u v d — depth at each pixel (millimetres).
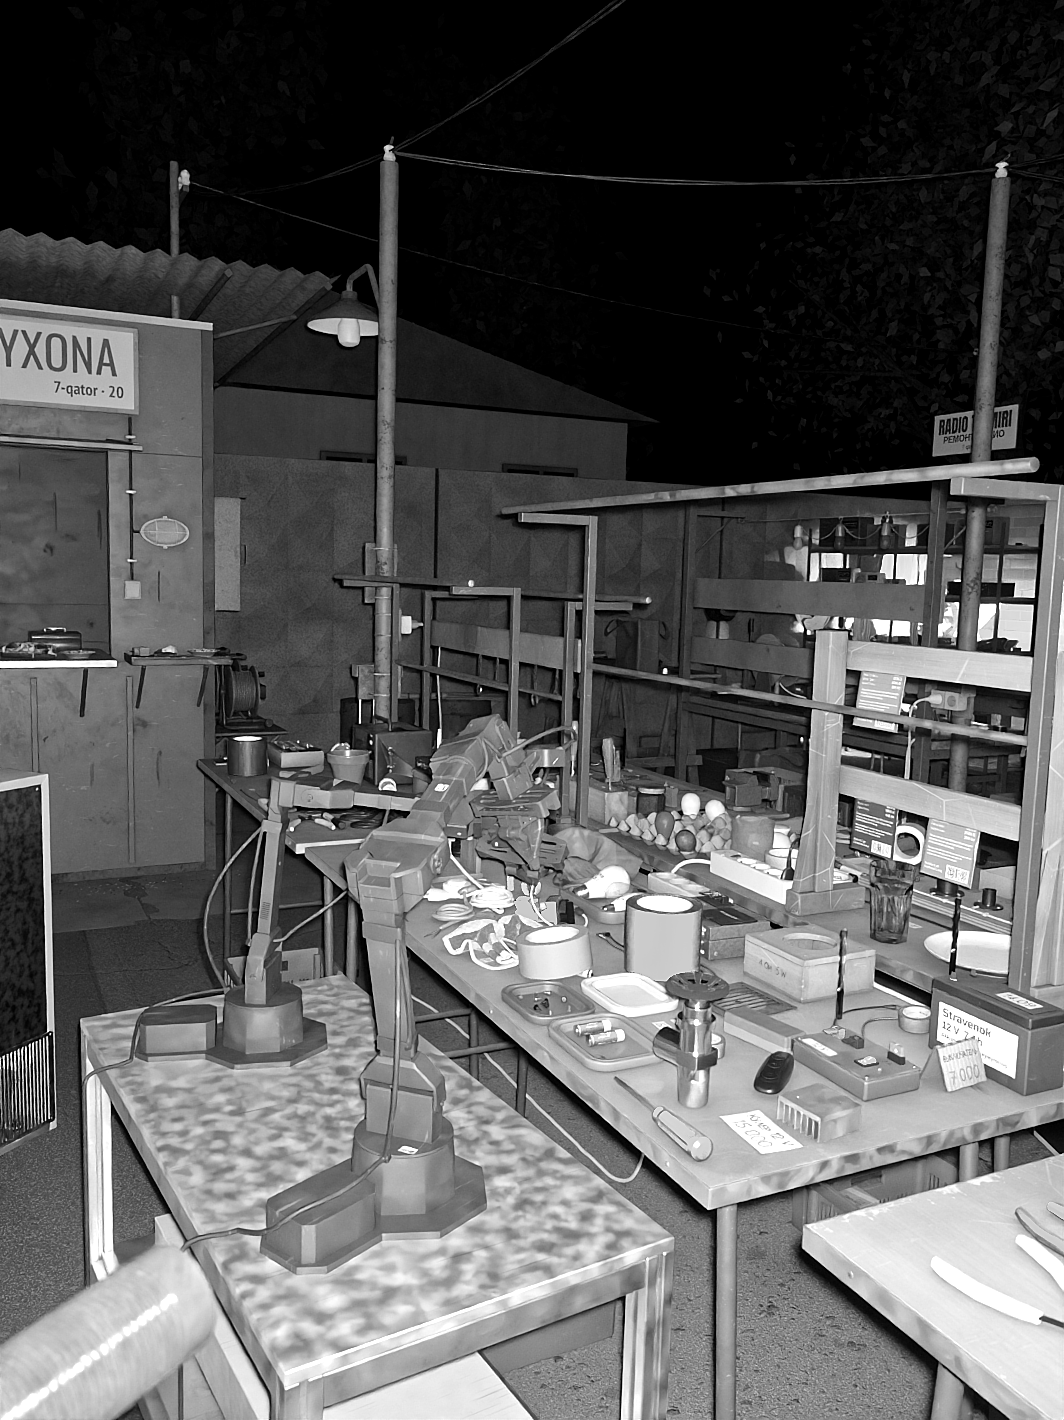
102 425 4682
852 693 5121
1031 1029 1329
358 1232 1330
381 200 3692
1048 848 1596
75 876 4845
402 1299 1236
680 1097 1295
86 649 5056
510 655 2840
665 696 8538
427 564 7614
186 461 4839
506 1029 1537
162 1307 359
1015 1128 1300
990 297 3718
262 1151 1540
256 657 7177
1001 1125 1289
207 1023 1832
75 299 4956
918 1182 2399
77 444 3856
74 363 4587
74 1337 338
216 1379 1646
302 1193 1339
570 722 2820
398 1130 1420
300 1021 1870
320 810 2856
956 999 1427
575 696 8201
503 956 1732
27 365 4516
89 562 6223
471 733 1563
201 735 5000
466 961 1751
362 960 3962
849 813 4542
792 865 2249
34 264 4483
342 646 7417
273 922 1864
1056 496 1405
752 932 1797
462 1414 1500
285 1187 1452
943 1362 864
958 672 1784
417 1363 1199
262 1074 1773
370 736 3181
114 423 4700
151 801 4942
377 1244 1335
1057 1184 1086
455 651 7771
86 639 6265
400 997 1297
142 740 4896
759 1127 1245
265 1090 1719
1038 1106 1316
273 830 1824
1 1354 330
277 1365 1136
